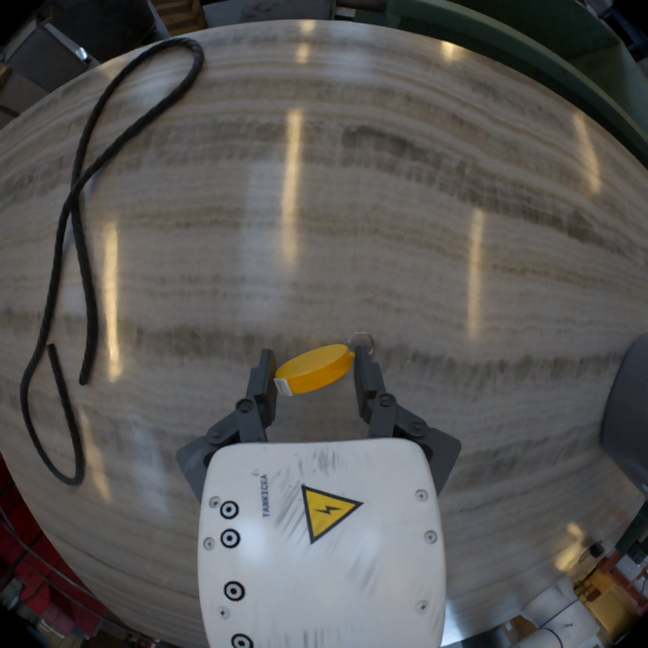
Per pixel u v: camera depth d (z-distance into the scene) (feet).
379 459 0.342
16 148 0.453
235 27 0.490
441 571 0.210
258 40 0.510
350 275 0.635
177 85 0.519
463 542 0.814
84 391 0.633
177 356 0.637
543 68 0.539
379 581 0.203
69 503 0.699
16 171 0.479
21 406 0.591
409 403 0.691
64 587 1.847
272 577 0.207
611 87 0.841
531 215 0.637
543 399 0.729
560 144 0.603
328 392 0.673
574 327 0.700
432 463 0.377
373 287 0.642
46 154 0.495
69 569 2.344
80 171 0.529
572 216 0.644
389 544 0.240
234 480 0.313
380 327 0.657
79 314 0.600
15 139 0.440
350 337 0.641
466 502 0.770
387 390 0.681
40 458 0.660
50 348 0.581
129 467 0.679
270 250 0.616
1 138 0.410
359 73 0.552
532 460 0.769
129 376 0.637
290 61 0.534
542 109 0.580
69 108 0.473
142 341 0.626
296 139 0.578
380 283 0.641
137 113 0.523
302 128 0.574
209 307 0.626
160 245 0.595
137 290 0.606
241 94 0.545
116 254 0.587
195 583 0.788
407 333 0.663
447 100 0.574
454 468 0.738
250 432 0.406
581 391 0.745
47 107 0.446
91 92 0.476
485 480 0.760
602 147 0.606
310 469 0.329
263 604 0.179
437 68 0.553
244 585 0.197
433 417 0.703
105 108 0.502
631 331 0.737
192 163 0.569
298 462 0.340
